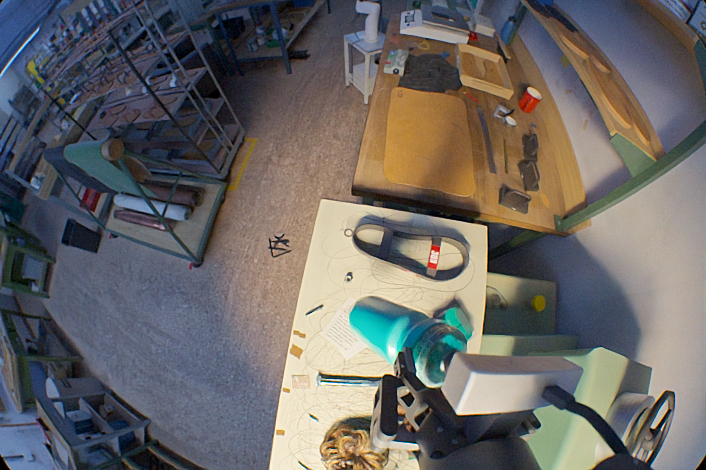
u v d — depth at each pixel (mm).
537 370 89
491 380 87
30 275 1073
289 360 456
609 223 475
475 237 537
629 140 268
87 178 933
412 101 809
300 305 495
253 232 1587
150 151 1593
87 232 1402
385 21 1771
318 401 426
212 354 1313
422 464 99
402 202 706
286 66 2048
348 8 2746
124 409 1010
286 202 1655
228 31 1995
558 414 210
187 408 1165
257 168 1757
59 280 1428
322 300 498
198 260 1366
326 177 1714
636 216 366
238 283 1472
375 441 115
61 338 1208
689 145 140
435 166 712
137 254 1539
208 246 1557
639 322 296
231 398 1217
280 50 1957
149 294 1434
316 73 2130
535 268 851
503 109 798
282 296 1446
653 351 219
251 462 1054
